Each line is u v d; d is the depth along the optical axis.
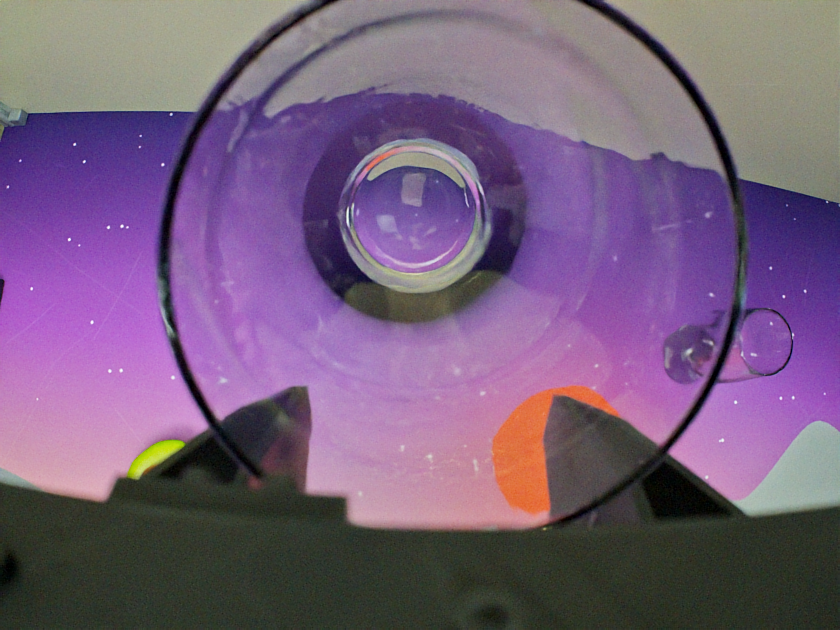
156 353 0.544
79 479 0.526
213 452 0.089
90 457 0.529
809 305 0.568
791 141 0.468
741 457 0.547
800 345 0.562
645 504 0.067
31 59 0.443
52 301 0.546
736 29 0.330
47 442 0.529
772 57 0.349
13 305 0.544
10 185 0.560
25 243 0.553
